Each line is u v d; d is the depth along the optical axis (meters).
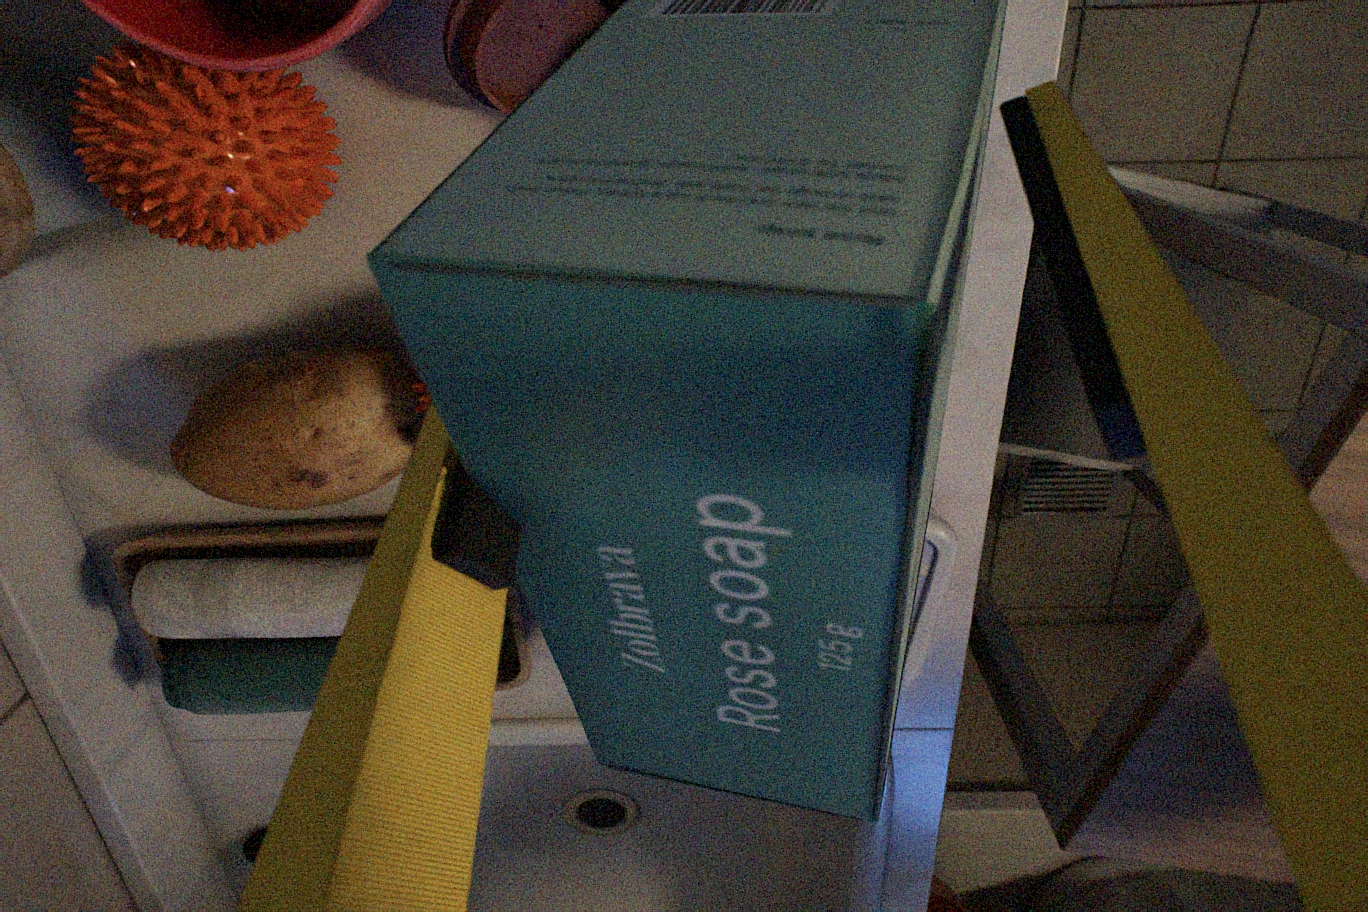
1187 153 1.207
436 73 0.387
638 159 0.064
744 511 0.069
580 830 0.815
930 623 0.458
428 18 0.376
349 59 0.384
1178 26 1.132
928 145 0.063
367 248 0.423
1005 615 1.588
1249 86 1.166
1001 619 0.819
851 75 0.071
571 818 0.807
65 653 0.486
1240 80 1.164
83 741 0.499
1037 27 0.378
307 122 0.350
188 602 0.461
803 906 0.818
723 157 0.063
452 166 0.405
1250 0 1.120
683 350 0.058
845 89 0.070
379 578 0.070
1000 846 1.220
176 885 0.581
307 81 0.388
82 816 0.523
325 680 0.066
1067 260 0.059
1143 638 1.550
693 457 0.066
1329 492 0.473
